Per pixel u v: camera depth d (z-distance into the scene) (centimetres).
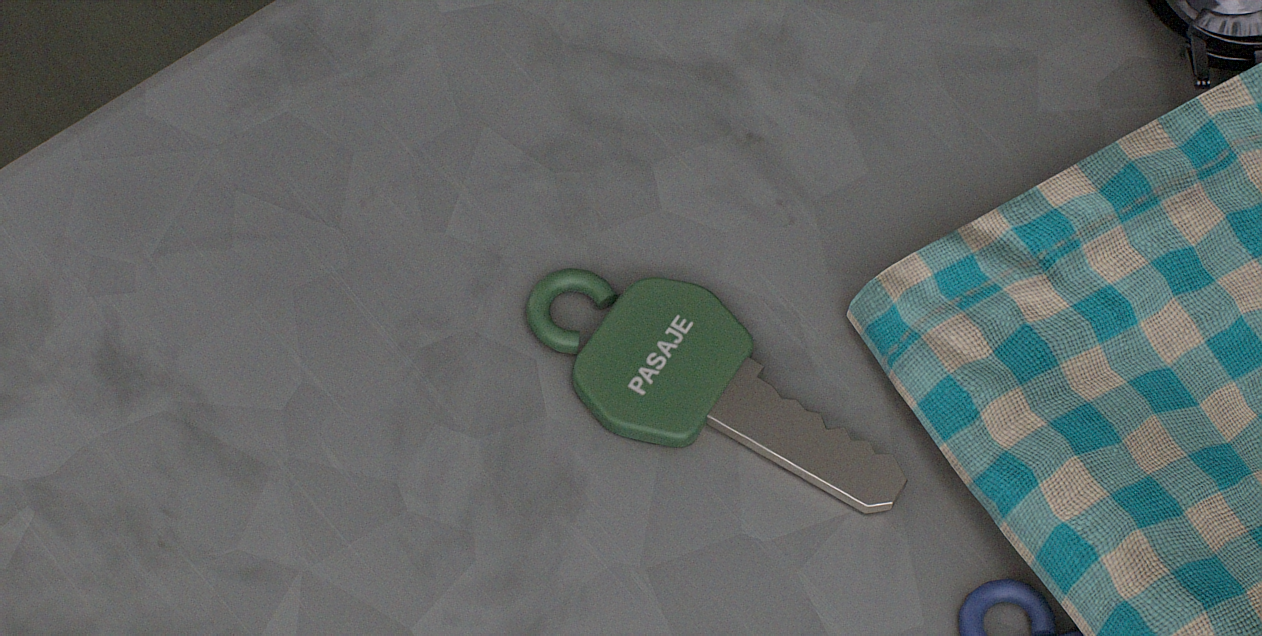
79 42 88.0
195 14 78.2
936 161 45.3
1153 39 46.5
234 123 45.0
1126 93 46.0
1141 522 41.1
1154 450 41.9
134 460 42.4
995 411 42.2
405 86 45.4
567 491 42.5
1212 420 42.4
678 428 42.6
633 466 42.7
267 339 43.4
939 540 42.4
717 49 46.0
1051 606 42.0
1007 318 43.1
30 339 43.2
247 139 44.9
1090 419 42.2
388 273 44.0
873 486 42.4
